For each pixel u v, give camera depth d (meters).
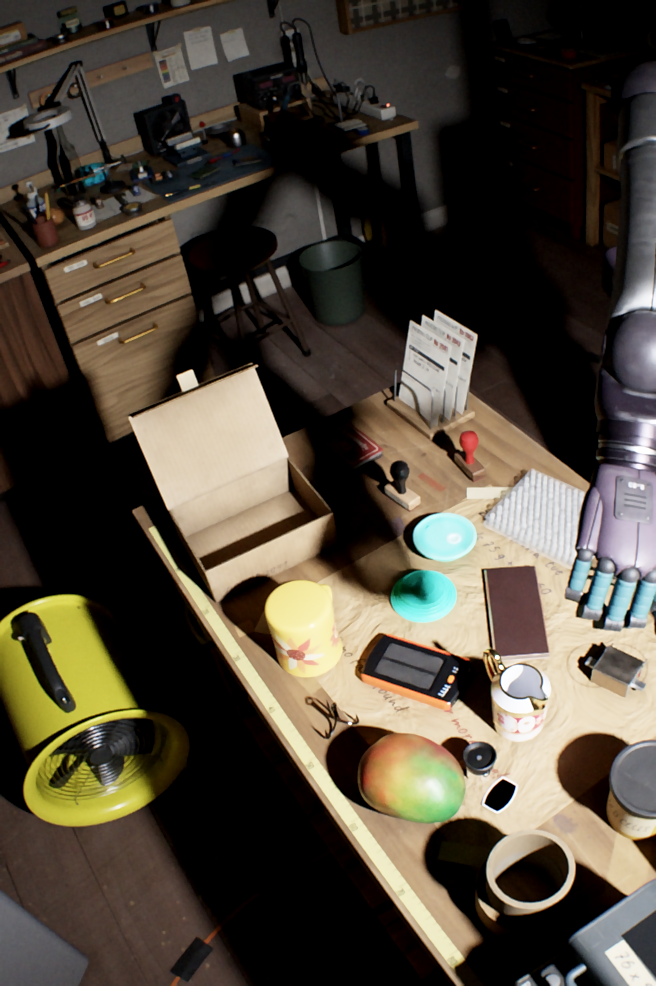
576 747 0.951
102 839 1.845
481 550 1.201
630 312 0.714
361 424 1.448
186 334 2.742
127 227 2.410
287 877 1.722
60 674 1.735
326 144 2.621
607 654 1.005
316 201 3.387
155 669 2.197
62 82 2.597
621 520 0.679
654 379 0.682
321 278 3.115
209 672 1.226
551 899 0.734
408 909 0.840
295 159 2.558
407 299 3.343
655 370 0.677
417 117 3.390
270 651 1.128
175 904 1.706
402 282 3.447
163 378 2.792
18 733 1.728
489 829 0.895
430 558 1.183
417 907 0.840
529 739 0.969
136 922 1.681
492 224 3.729
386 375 2.988
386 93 3.253
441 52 3.255
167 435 1.242
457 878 0.858
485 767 0.916
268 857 1.766
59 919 1.700
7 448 2.633
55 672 1.658
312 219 3.436
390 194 3.553
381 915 1.363
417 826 0.913
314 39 2.966
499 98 3.438
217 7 2.715
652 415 0.684
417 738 0.915
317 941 1.606
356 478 1.351
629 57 3.079
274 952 1.598
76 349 2.569
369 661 1.073
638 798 0.806
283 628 1.029
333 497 1.328
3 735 2.098
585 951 0.645
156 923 1.676
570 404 2.729
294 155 2.586
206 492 1.274
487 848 0.878
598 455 0.709
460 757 0.969
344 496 1.326
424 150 3.505
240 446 1.280
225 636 1.158
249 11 2.780
